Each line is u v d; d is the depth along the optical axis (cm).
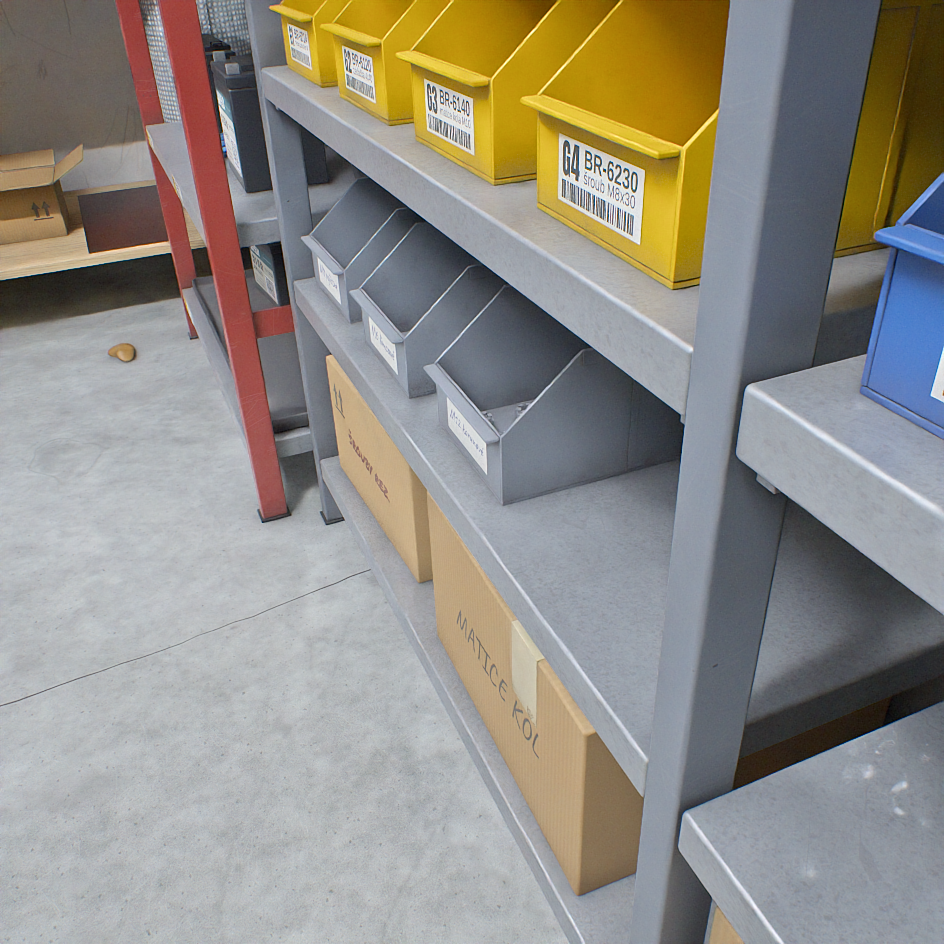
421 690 109.8
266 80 102.6
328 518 139.3
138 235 207.6
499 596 75.7
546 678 68.0
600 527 70.0
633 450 75.1
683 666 43.8
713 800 48.9
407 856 90.9
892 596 62.1
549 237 49.5
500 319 81.2
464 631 88.4
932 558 27.7
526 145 58.1
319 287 115.6
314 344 124.0
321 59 90.0
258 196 130.7
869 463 29.4
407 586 108.0
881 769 50.1
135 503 146.6
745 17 29.2
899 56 40.6
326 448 133.0
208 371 186.9
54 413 173.8
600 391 70.8
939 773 49.8
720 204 32.7
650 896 54.8
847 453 30.1
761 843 46.6
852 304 40.2
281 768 100.7
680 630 43.2
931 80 41.9
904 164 43.8
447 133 63.6
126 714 108.3
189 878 89.8
